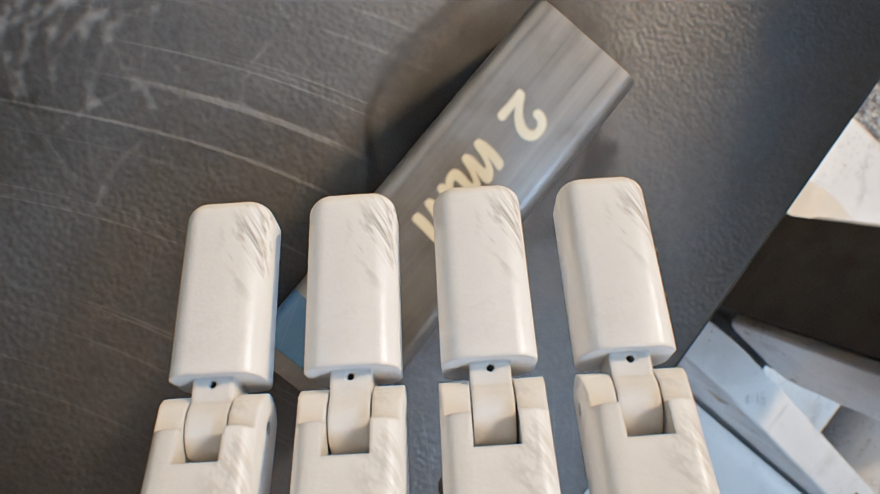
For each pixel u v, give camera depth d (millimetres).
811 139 191
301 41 173
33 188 165
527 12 151
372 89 175
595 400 92
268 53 172
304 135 173
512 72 148
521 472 85
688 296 187
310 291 102
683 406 89
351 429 92
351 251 103
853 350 425
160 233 169
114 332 168
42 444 166
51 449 166
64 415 166
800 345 467
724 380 566
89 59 166
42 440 166
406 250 146
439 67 177
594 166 182
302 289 144
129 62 168
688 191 187
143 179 168
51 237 166
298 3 173
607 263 100
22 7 164
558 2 181
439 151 146
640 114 185
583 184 106
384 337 97
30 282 165
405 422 95
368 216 105
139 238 168
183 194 170
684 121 186
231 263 103
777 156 190
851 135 718
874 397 445
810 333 459
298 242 173
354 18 175
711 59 187
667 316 98
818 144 191
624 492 83
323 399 95
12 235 164
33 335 165
